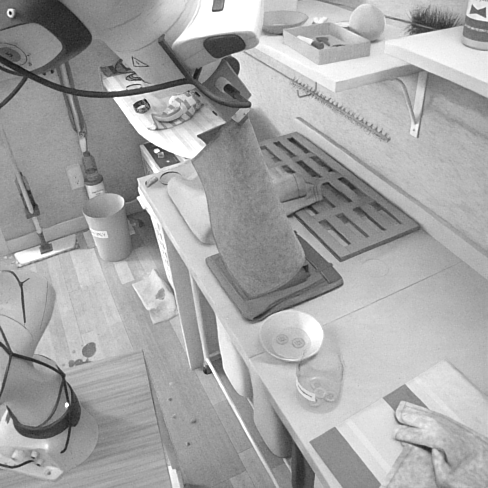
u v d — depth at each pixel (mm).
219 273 1029
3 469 921
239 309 956
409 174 1149
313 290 988
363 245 1087
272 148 1457
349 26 936
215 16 370
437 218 1090
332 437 749
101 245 2460
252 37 368
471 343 874
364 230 1128
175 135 1643
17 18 324
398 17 1010
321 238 1115
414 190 1151
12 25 327
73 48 357
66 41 347
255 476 1610
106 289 2372
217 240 635
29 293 775
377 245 1100
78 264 2532
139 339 2114
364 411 780
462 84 652
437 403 781
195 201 1152
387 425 757
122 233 2453
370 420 766
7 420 875
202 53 384
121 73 2183
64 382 851
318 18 1034
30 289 783
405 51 731
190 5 366
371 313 949
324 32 982
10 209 2510
